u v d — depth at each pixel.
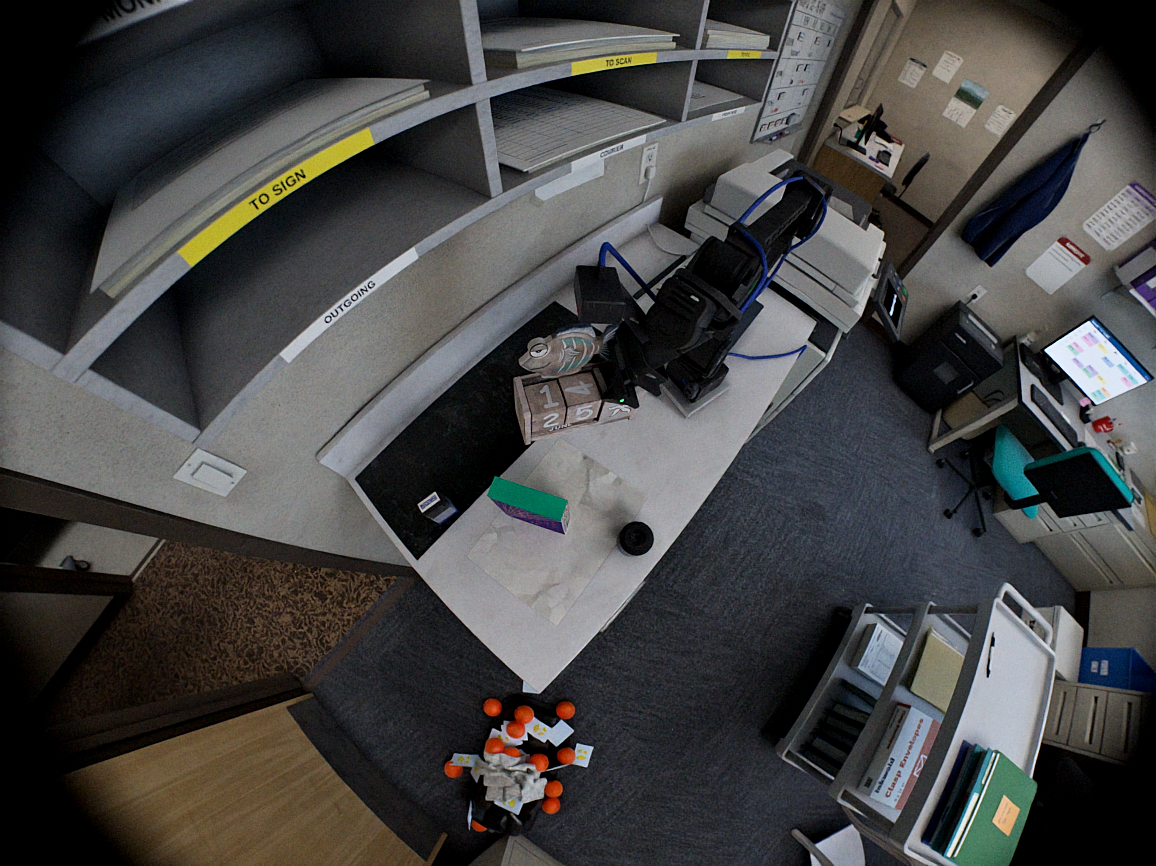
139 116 0.126
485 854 0.854
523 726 1.085
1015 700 0.506
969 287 1.387
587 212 0.796
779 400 1.266
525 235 0.697
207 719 0.628
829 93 1.240
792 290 0.910
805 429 1.772
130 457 0.267
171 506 0.348
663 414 0.755
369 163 0.288
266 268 0.217
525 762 1.032
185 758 0.461
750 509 1.587
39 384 0.149
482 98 0.171
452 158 0.232
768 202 0.767
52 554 1.109
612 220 0.885
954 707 0.533
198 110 0.160
